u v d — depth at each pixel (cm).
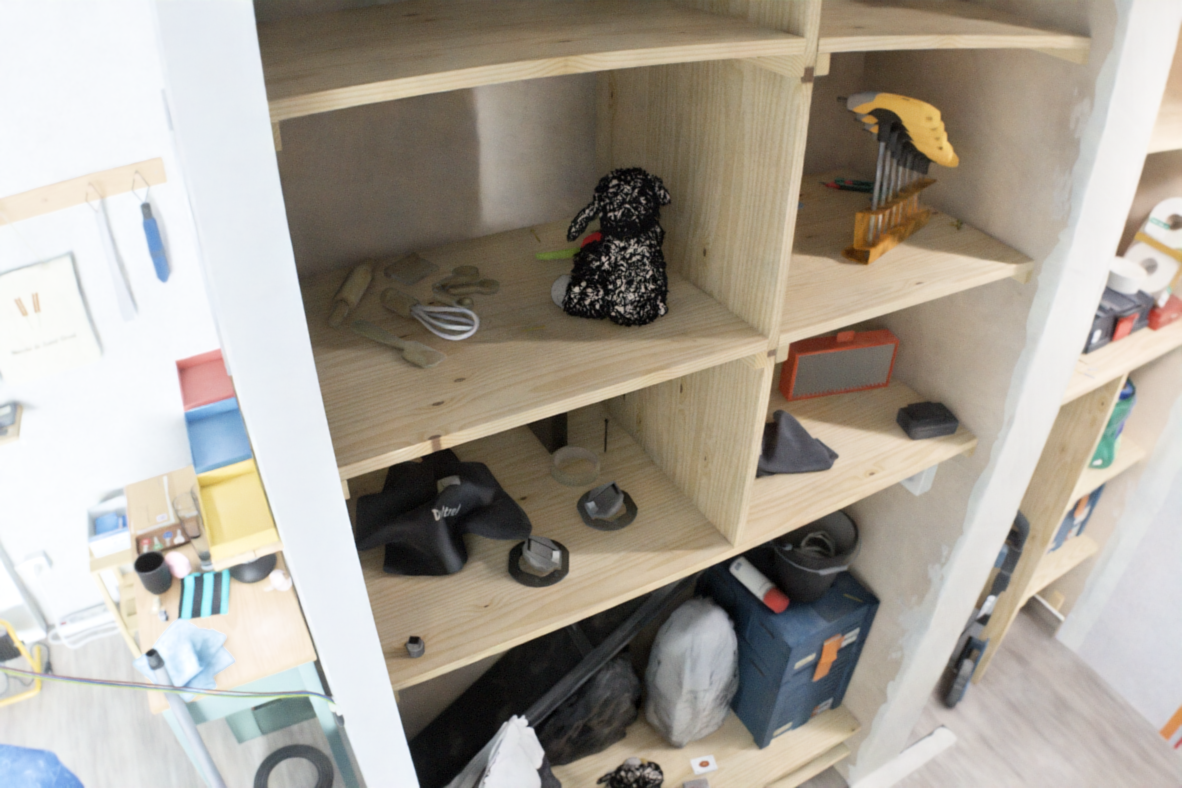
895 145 123.4
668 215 124.1
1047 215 128.2
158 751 241.6
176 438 269.7
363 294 121.5
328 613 83.2
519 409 97.4
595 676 201.9
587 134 136.7
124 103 205.5
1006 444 152.8
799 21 86.3
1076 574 260.5
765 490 145.8
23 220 207.8
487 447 156.5
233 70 51.6
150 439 264.9
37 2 179.5
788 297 119.8
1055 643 271.5
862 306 117.8
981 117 134.2
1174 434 213.0
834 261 130.1
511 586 128.3
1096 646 257.8
